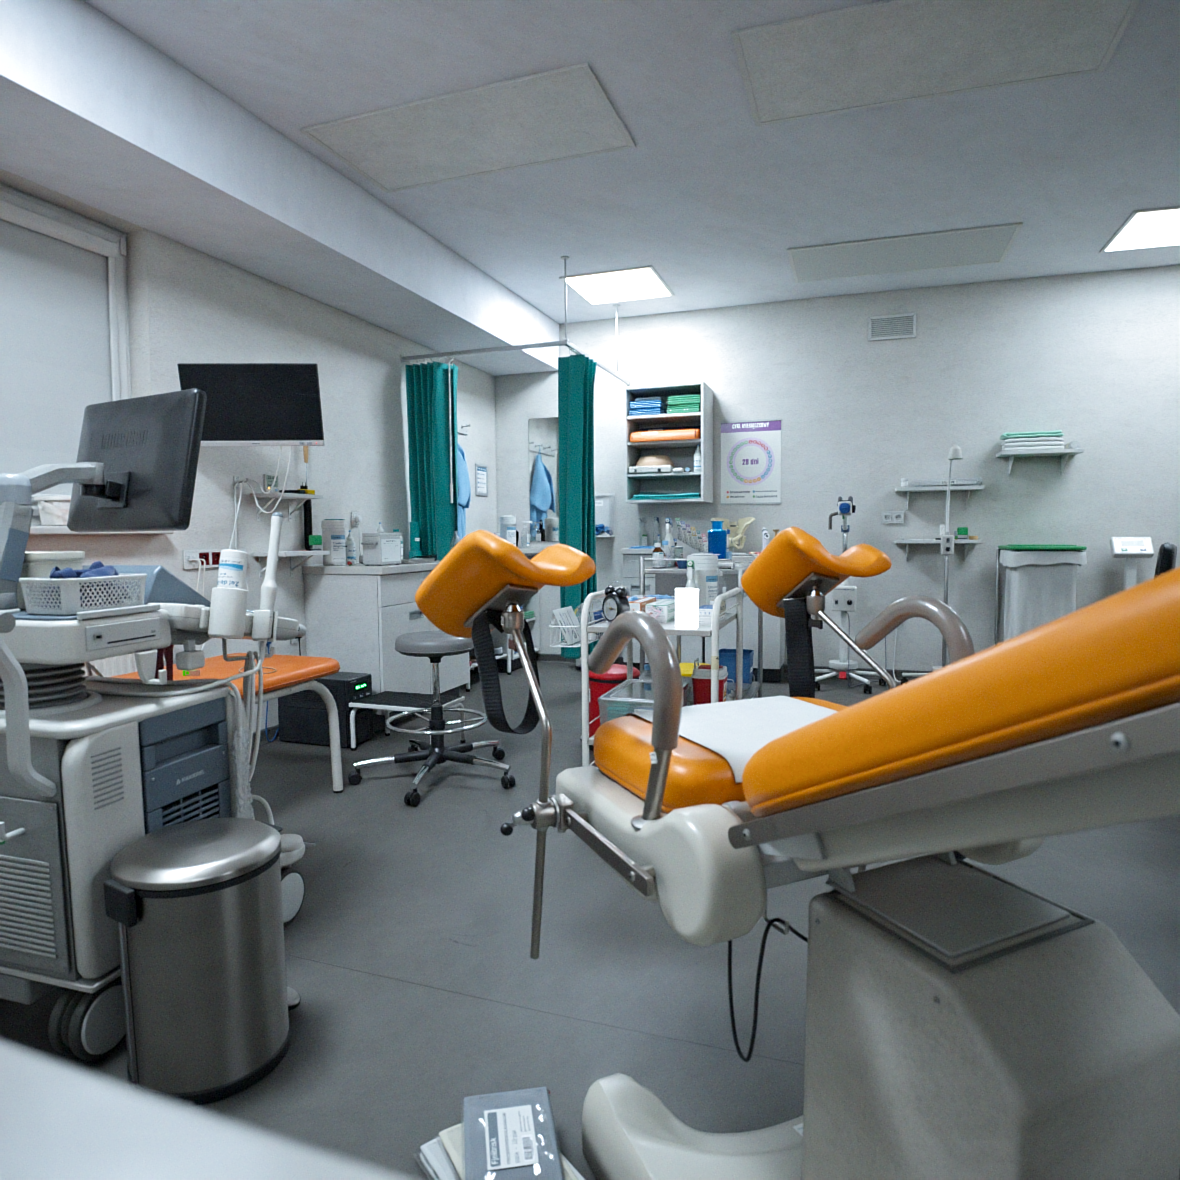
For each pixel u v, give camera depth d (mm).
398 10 2271
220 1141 150
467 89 2694
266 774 3212
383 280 3708
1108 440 4662
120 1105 159
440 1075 1401
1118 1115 743
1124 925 1897
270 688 2571
